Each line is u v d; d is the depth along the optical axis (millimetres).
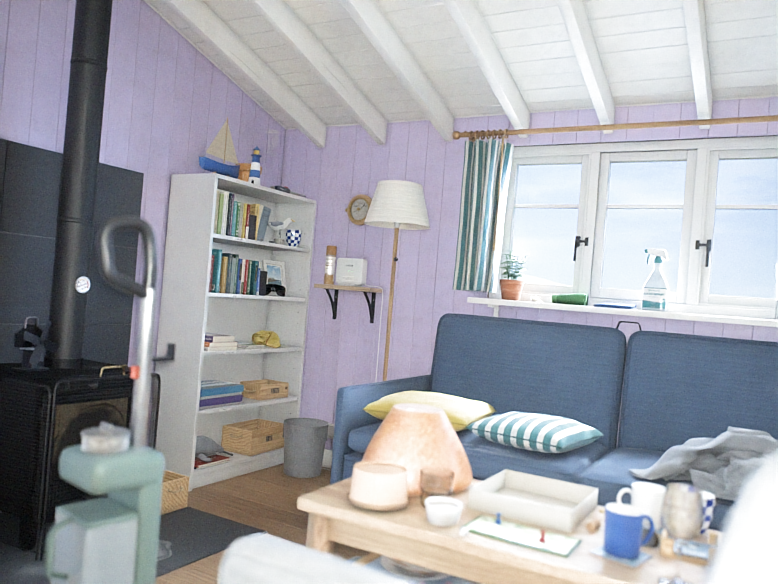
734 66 2650
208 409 3213
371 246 3680
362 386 2772
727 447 2113
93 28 2530
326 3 2827
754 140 2817
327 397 3773
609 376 2860
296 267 3851
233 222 3307
